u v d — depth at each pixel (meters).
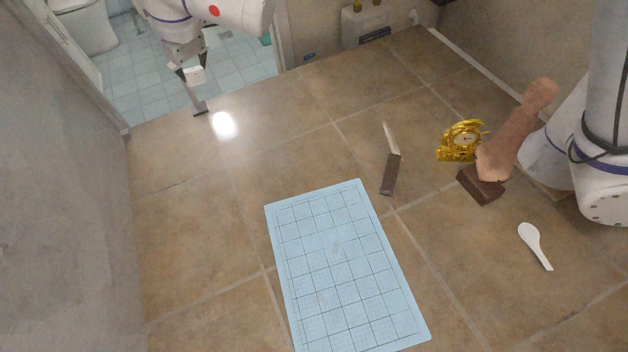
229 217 0.893
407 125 1.027
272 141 1.042
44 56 0.806
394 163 0.903
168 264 0.830
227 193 0.941
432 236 0.807
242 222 0.880
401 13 1.741
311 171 0.958
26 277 0.480
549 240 0.774
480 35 1.688
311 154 0.996
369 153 0.977
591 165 0.574
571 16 1.258
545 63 1.431
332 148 1.002
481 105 1.047
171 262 0.832
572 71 1.340
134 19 2.984
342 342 0.687
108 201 0.820
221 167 0.999
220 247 0.844
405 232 0.820
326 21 1.567
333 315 0.720
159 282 0.804
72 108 0.837
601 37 0.421
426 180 0.903
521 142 0.666
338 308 0.727
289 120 1.090
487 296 0.715
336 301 0.736
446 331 0.683
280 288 0.768
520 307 0.696
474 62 1.177
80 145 0.799
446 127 1.007
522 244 0.774
